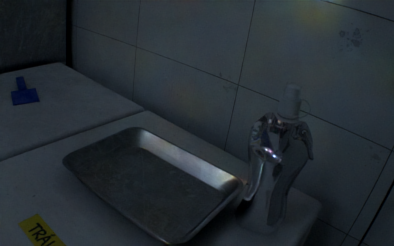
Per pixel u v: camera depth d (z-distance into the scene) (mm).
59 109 792
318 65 620
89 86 963
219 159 695
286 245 484
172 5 823
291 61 657
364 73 561
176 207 529
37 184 519
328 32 584
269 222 490
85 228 453
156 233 422
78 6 1123
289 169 447
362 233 651
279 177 454
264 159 451
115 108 848
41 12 1040
